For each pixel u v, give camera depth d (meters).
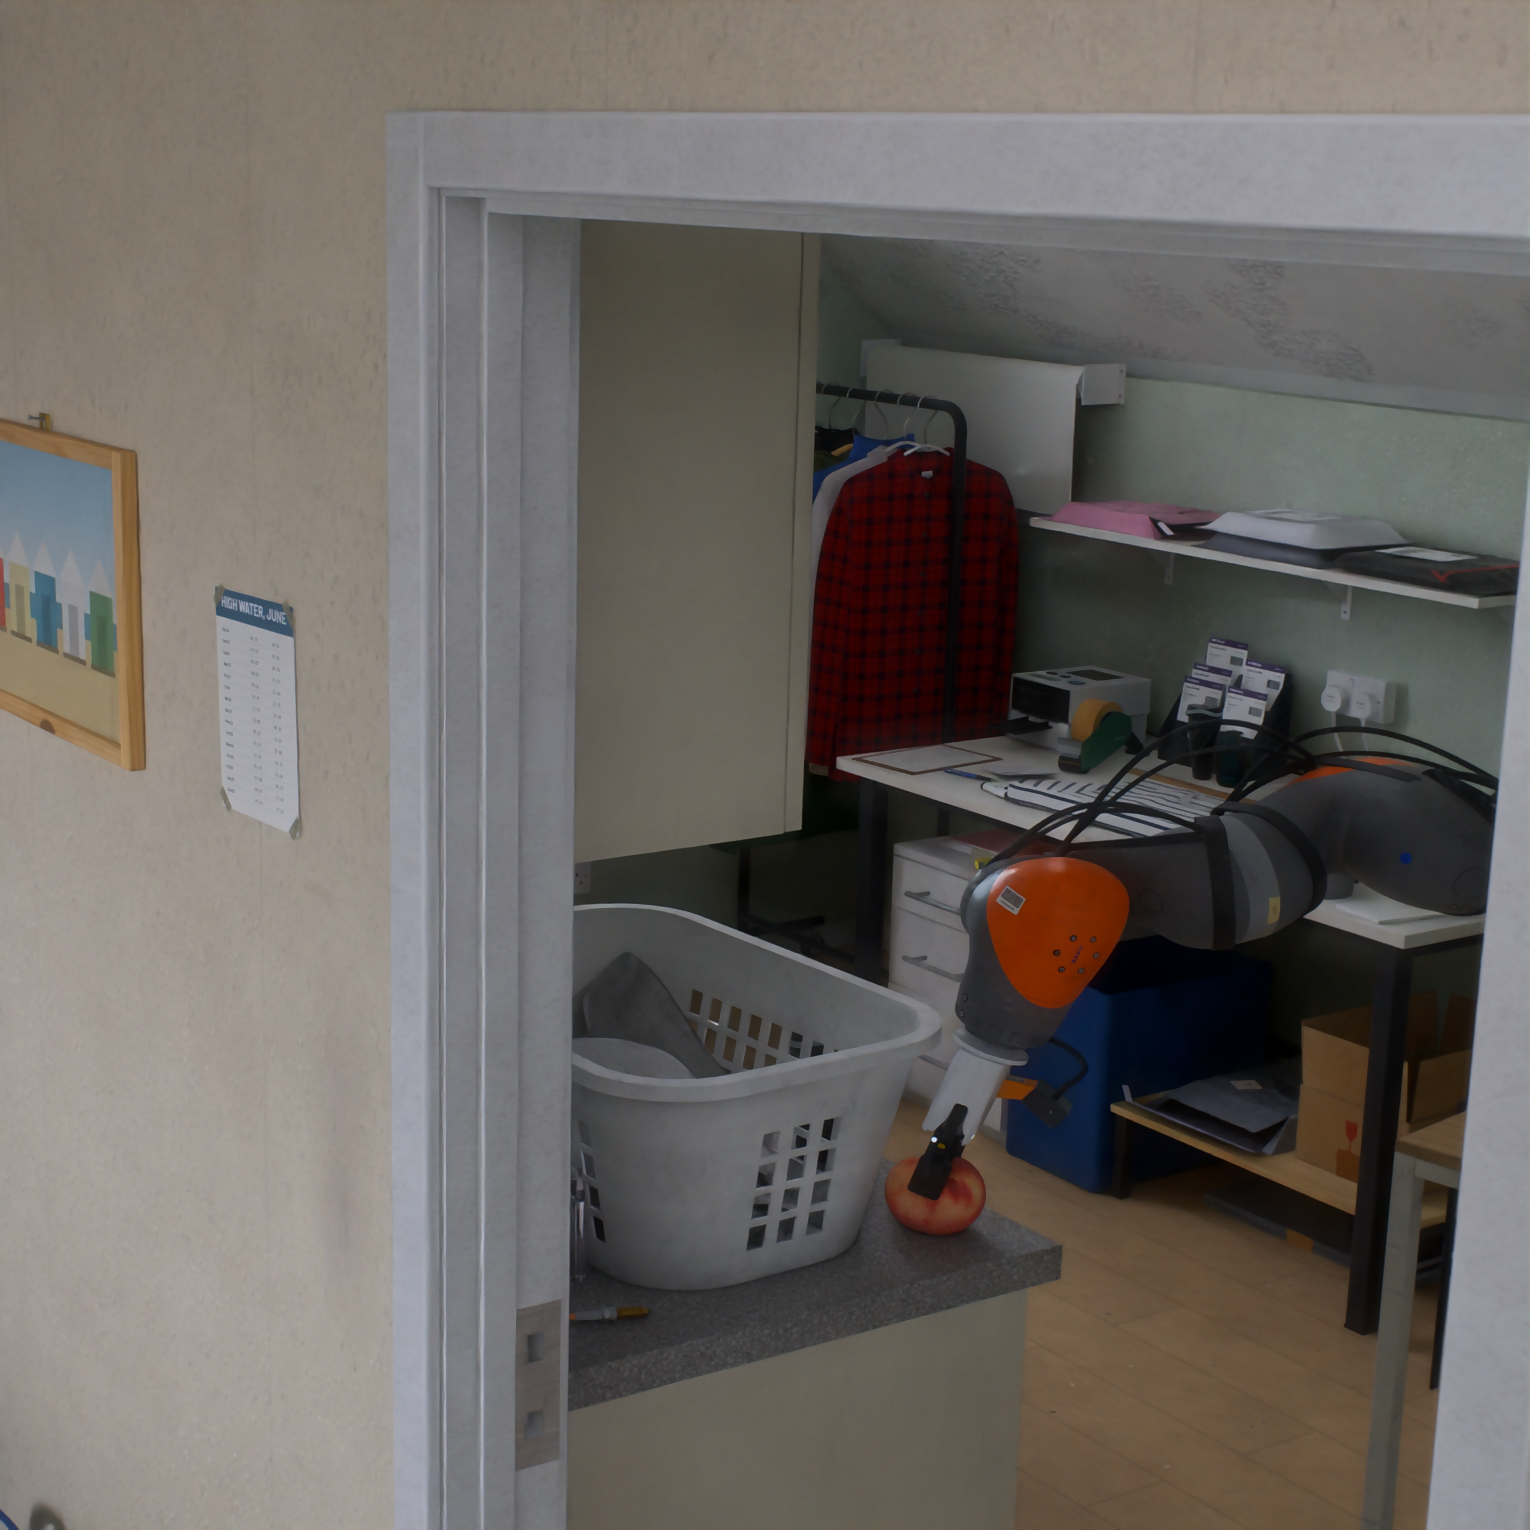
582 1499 2.416
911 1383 2.608
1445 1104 4.557
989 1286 2.637
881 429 6.186
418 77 1.955
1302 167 1.264
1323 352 5.116
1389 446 5.101
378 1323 2.261
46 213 2.557
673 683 2.279
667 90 1.703
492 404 1.988
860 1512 2.608
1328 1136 4.668
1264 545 5.061
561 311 2.016
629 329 2.180
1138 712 5.532
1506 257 1.226
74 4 2.444
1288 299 5.005
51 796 2.732
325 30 2.062
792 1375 2.522
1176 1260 4.752
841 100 1.562
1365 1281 4.442
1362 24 1.245
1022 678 5.534
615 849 2.283
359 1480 2.329
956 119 1.459
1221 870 2.636
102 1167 2.742
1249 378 5.411
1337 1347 4.418
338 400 2.118
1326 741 5.321
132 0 2.341
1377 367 5.049
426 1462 2.187
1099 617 5.811
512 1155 2.144
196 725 2.417
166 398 2.384
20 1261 2.982
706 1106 2.456
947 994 5.327
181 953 2.508
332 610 2.171
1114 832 4.848
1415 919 4.330
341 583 2.152
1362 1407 4.207
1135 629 5.724
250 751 2.325
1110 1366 4.331
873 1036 2.703
